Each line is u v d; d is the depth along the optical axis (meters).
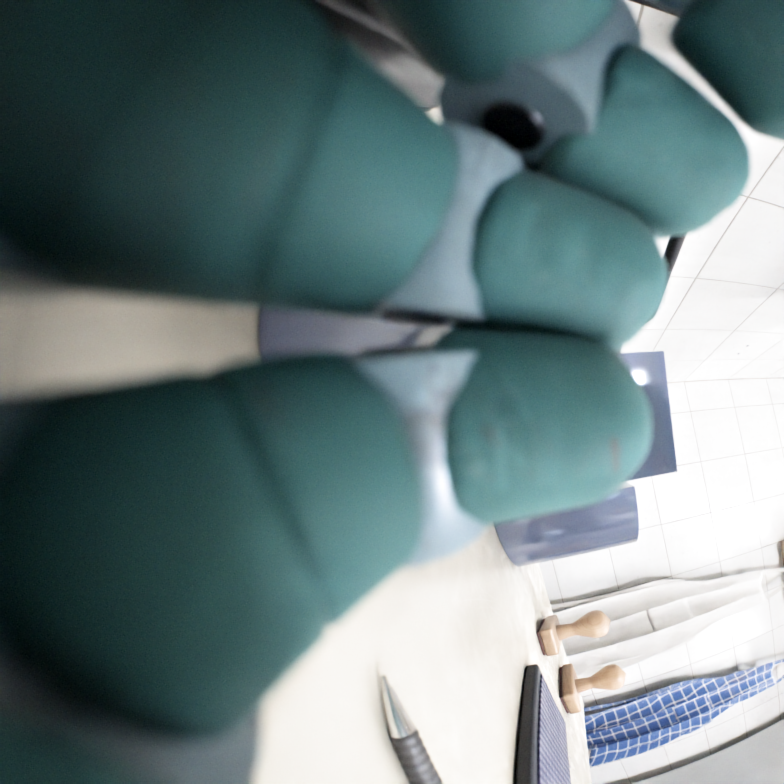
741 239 0.389
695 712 0.966
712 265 0.454
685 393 1.119
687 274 0.473
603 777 0.905
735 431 1.176
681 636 1.001
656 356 0.129
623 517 0.255
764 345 0.871
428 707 0.068
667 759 0.997
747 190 0.285
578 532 0.246
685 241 0.383
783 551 1.185
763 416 1.225
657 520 1.056
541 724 0.144
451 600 0.116
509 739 0.115
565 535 0.243
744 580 1.070
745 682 1.061
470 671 0.109
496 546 0.211
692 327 0.690
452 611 0.113
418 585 0.091
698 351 0.851
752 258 0.442
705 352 0.867
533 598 0.292
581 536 0.250
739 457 1.174
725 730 1.089
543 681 0.186
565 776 0.137
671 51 0.099
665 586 0.998
